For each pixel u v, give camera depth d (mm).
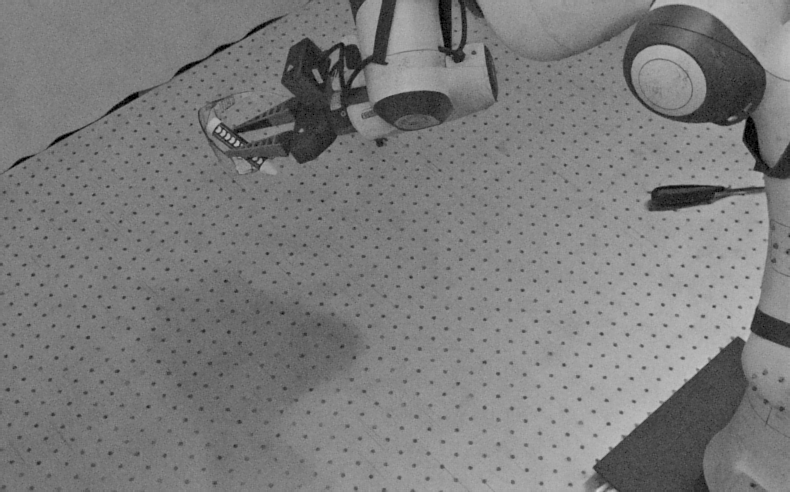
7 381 1482
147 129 1787
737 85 893
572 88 1825
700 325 1514
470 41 1908
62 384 1477
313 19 1956
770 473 1229
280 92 1836
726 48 883
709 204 1655
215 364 1492
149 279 1588
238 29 1908
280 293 1566
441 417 1432
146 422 1436
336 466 1389
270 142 1400
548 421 1423
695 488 1329
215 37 1897
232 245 1626
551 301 1546
